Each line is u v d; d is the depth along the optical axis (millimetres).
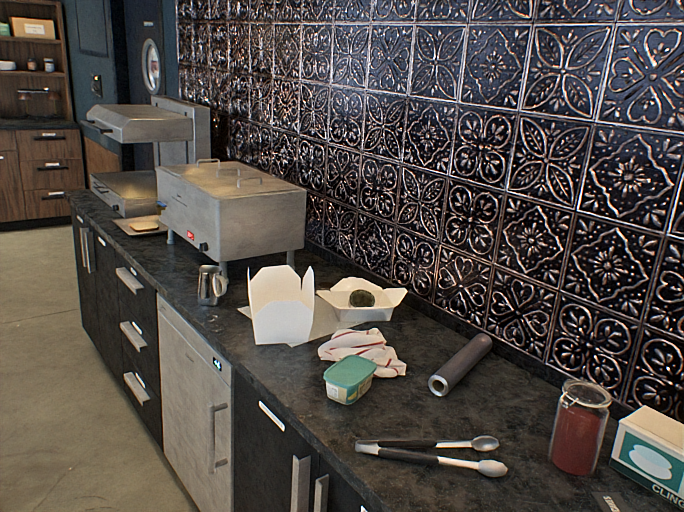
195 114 2710
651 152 1229
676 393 1266
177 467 2206
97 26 4299
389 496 1099
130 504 2210
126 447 2510
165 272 2080
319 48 2126
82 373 3033
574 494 1139
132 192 2751
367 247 2075
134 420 2688
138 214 2694
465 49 1582
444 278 1783
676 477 1119
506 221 1561
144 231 2491
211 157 3041
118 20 4027
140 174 3117
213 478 1896
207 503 1982
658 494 1153
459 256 1713
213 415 1678
